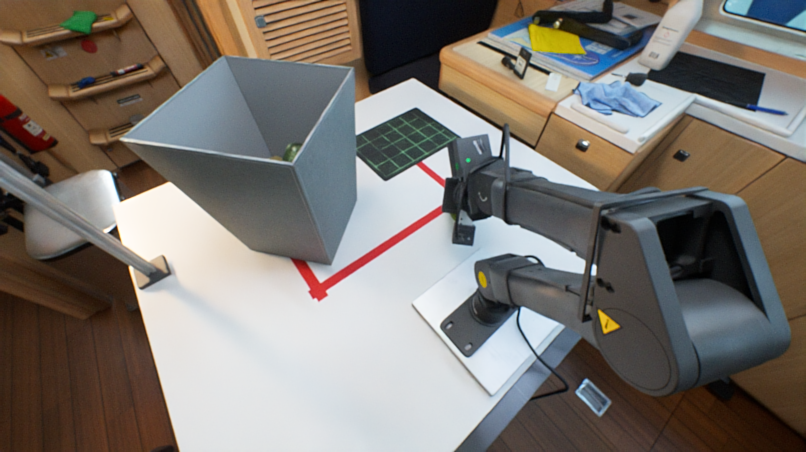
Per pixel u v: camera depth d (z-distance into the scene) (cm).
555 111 84.4
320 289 59.2
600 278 21.3
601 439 109.2
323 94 53.4
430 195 74.2
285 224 49.4
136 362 126.8
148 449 108.8
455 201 52.8
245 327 54.9
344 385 48.9
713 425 111.4
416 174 78.8
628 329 19.4
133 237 67.4
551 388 119.3
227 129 54.4
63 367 125.9
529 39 109.2
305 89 53.4
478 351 50.3
